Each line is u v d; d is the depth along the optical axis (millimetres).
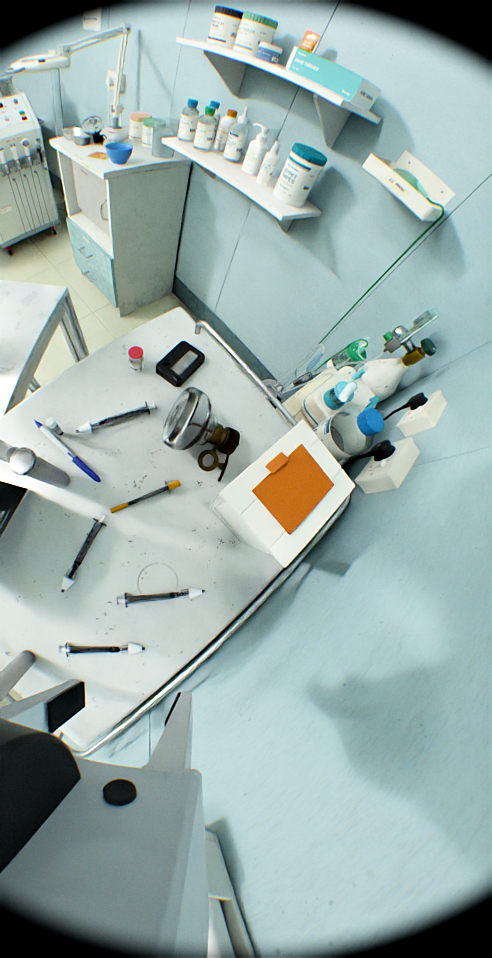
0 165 657
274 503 268
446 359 698
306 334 1077
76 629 312
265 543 262
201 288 1324
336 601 298
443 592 193
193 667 311
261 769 157
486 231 371
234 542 399
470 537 213
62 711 84
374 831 73
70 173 729
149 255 1105
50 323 489
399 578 251
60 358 1255
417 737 111
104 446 368
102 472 361
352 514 455
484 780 63
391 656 182
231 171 562
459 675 126
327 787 116
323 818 96
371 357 921
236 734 209
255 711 225
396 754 110
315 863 70
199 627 362
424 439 462
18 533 311
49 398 353
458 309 568
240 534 344
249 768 164
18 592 297
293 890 58
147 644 337
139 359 368
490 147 220
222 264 1096
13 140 588
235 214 838
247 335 1355
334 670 212
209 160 551
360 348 764
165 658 340
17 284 458
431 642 164
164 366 398
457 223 408
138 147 645
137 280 1214
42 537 321
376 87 228
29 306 461
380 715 143
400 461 417
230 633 333
